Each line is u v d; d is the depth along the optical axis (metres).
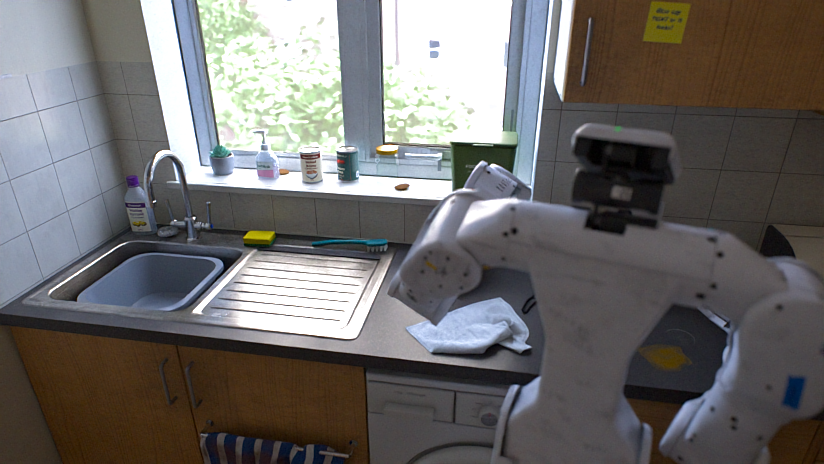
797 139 1.437
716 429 0.716
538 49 1.608
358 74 1.736
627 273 0.680
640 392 1.155
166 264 1.762
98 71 1.713
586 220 0.768
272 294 1.491
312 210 1.791
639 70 1.139
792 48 1.073
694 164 1.511
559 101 1.503
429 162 1.820
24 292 1.504
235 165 1.957
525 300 1.439
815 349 0.598
